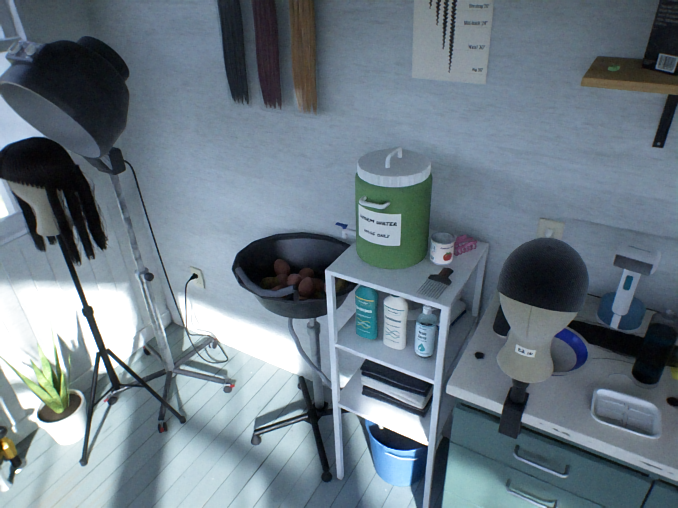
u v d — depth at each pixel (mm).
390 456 1883
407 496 1967
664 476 1130
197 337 2775
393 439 2166
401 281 1439
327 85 1657
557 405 1182
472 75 1402
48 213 1693
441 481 2015
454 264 1501
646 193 1327
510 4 1276
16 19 1848
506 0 1277
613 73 1090
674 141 1243
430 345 1535
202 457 2143
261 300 1719
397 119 1581
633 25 1177
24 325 2136
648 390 1211
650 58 1095
